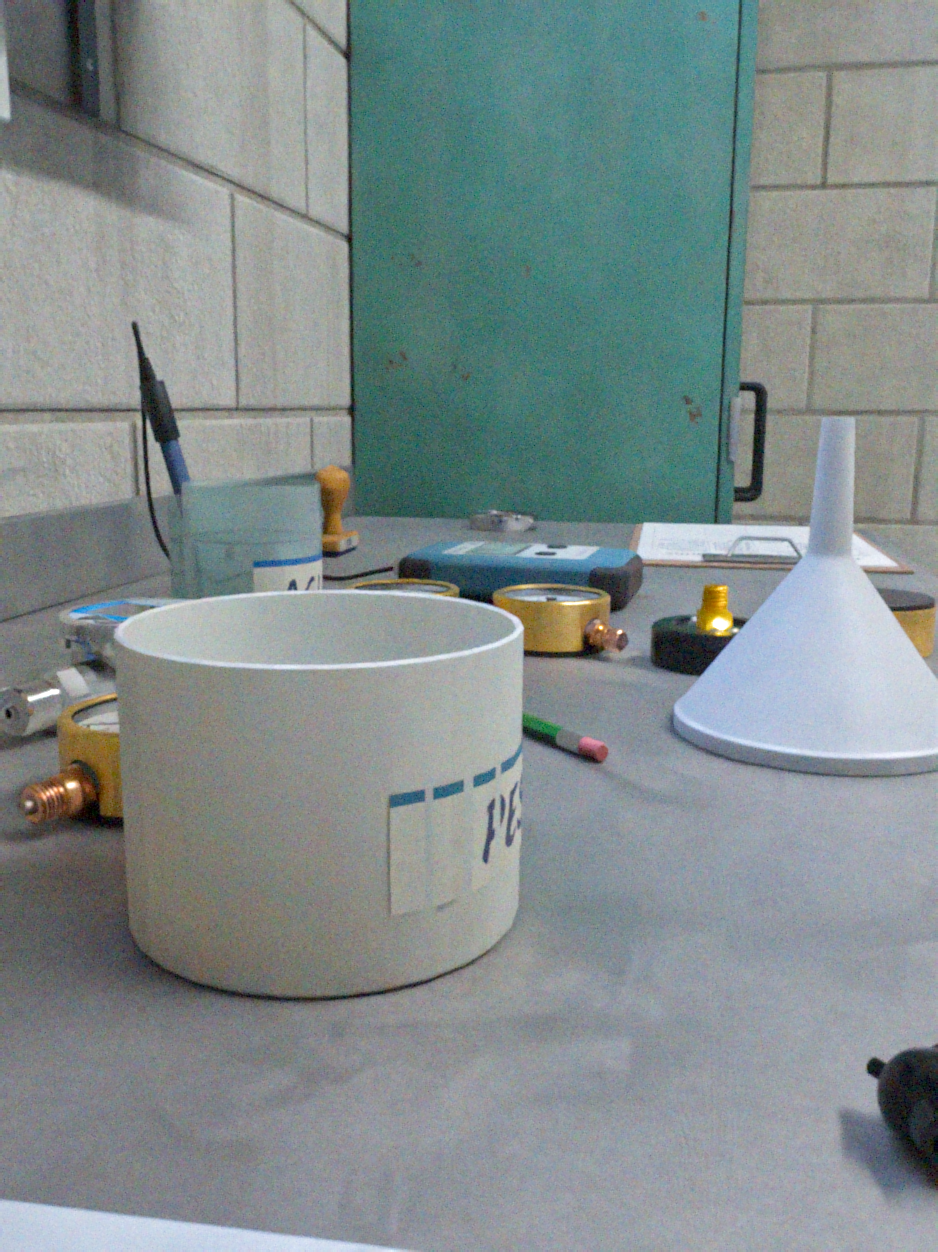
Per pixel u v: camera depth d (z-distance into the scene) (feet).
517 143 4.184
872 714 1.355
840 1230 0.597
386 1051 0.759
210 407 3.275
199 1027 0.787
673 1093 0.715
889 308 6.796
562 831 1.155
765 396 5.316
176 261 3.016
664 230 4.132
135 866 0.876
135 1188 0.625
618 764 1.373
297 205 3.860
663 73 4.037
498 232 4.256
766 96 6.724
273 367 3.714
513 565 2.436
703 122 4.039
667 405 4.243
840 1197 0.622
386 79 4.240
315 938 0.812
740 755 1.385
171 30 2.930
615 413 4.288
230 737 0.790
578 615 1.940
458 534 3.817
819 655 1.392
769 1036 0.781
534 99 4.143
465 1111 0.696
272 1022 0.794
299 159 3.856
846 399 6.942
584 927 0.942
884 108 6.606
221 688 0.785
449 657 0.813
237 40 3.324
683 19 3.991
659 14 4.005
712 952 0.901
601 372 4.271
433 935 0.843
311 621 1.092
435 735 0.815
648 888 1.020
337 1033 0.781
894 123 6.609
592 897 1.000
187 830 0.818
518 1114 0.693
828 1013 0.811
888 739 1.344
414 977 0.841
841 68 6.629
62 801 1.123
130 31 2.731
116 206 2.703
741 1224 0.601
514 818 0.917
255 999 0.825
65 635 1.544
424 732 0.809
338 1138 0.669
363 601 1.089
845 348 6.889
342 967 0.818
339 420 4.389
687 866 1.069
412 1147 0.661
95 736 1.143
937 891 1.018
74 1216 0.519
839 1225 0.601
